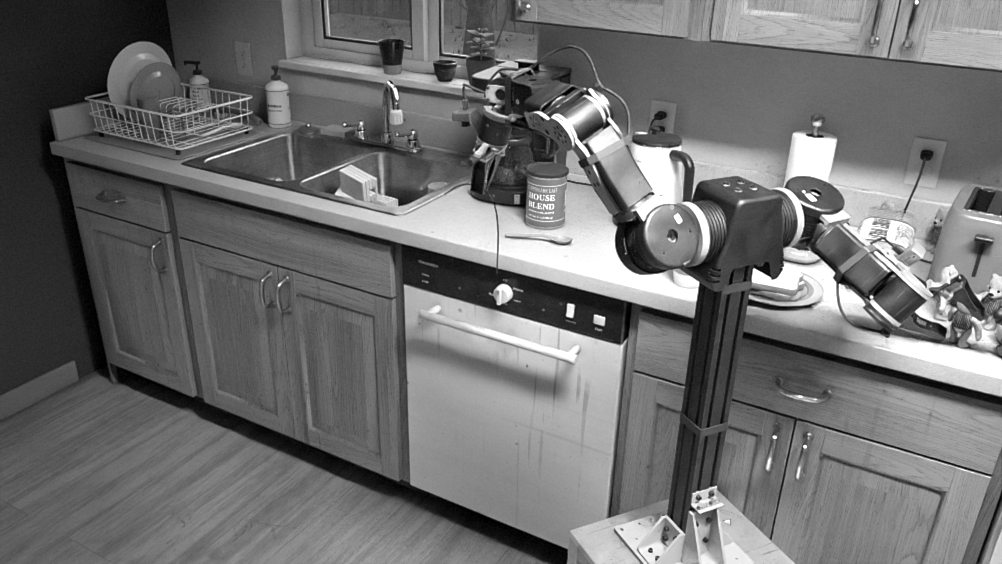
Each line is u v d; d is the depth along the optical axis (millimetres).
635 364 1838
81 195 2652
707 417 1483
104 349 2968
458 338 2080
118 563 2237
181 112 2856
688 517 1574
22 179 2692
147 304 2696
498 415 2110
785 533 1807
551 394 1997
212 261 2445
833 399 1637
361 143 2650
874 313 1281
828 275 1816
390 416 2307
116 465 2609
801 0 1658
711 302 1400
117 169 2473
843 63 1967
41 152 2726
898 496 1645
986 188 1775
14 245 2720
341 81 2739
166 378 2799
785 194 1367
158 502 2458
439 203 2174
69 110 2608
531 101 1304
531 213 2021
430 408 2224
